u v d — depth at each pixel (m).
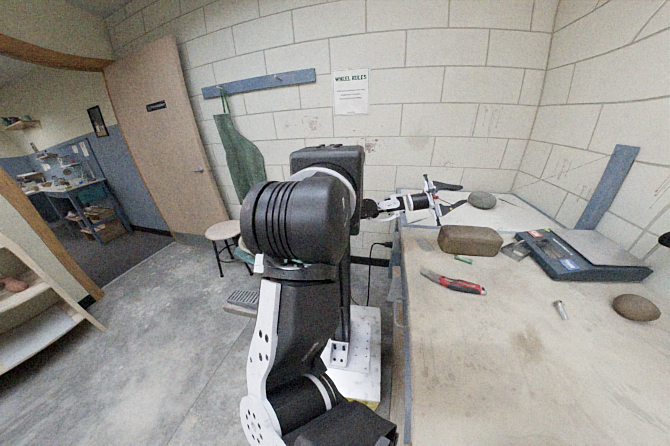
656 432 0.178
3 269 0.778
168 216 1.855
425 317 0.393
